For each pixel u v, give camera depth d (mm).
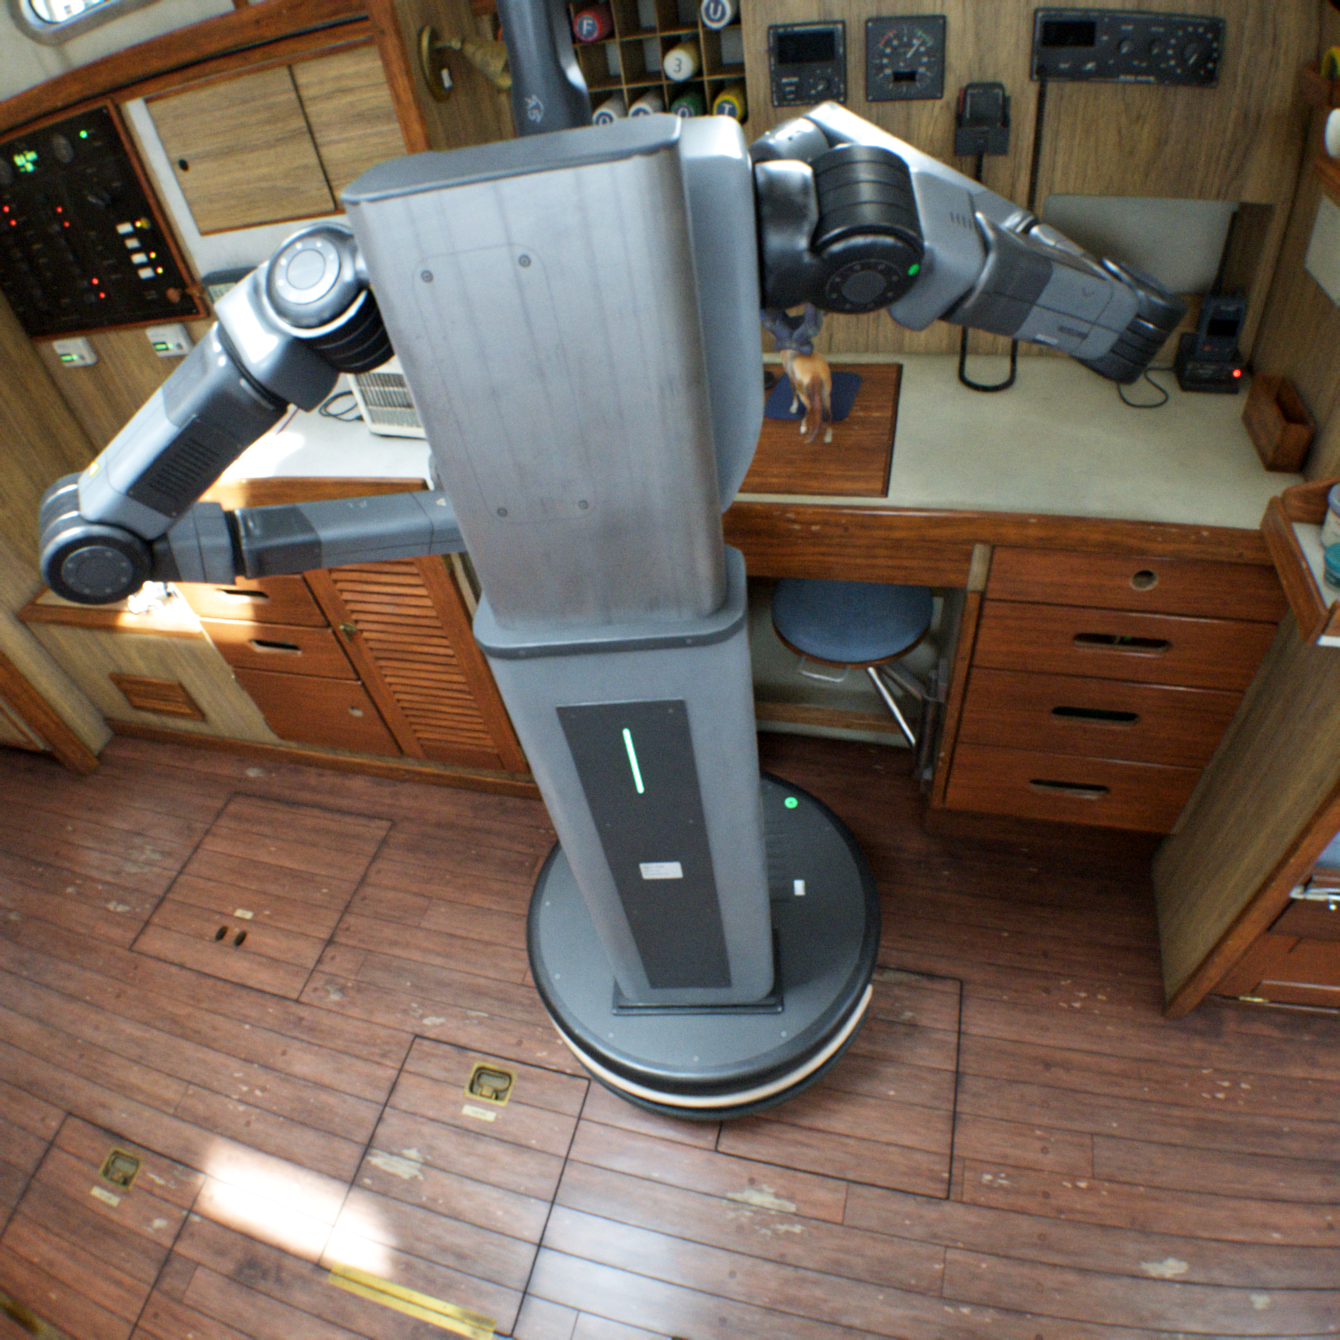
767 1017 1202
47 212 1537
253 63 1255
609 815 860
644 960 1109
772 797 1473
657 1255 1217
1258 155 1027
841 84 1110
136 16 1209
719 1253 1208
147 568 789
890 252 620
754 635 1957
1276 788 1055
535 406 544
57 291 1693
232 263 1569
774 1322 1132
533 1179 1319
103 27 1228
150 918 1784
